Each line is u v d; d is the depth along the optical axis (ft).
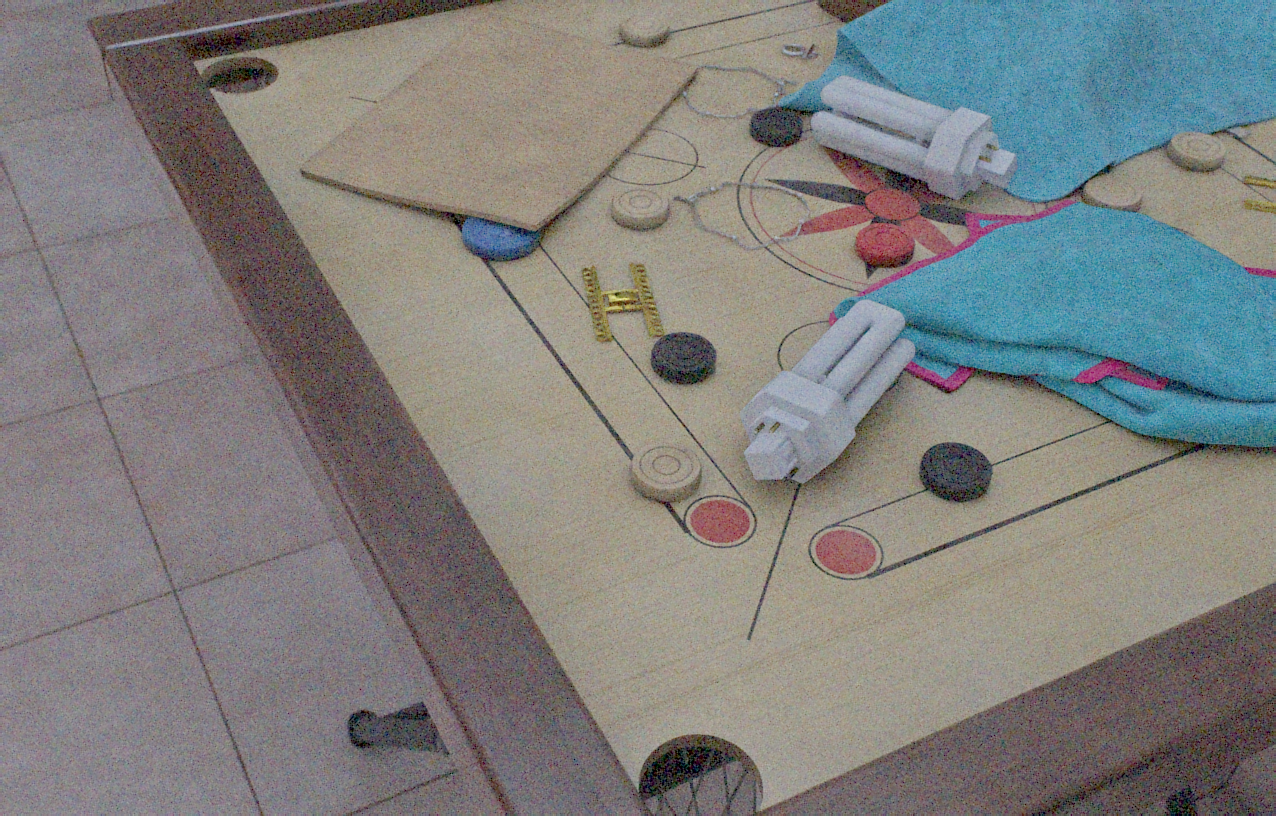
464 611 1.873
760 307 2.460
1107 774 1.734
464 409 2.246
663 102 2.908
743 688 1.877
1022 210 2.699
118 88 2.816
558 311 2.432
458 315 2.414
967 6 2.950
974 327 2.322
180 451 5.144
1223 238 2.655
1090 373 2.286
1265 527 2.125
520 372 2.314
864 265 2.557
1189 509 2.146
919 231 2.639
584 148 2.776
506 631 1.852
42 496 4.963
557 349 2.359
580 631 1.936
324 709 4.367
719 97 2.959
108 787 4.151
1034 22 2.950
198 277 5.873
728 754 1.922
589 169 2.719
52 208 6.179
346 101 2.893
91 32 2.941
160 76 2.813
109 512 4.920
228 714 4.343
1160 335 2.291
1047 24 2.936
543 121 2.843
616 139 2.805
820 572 2.028
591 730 1.747
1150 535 2.104
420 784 4.190
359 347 2.248
